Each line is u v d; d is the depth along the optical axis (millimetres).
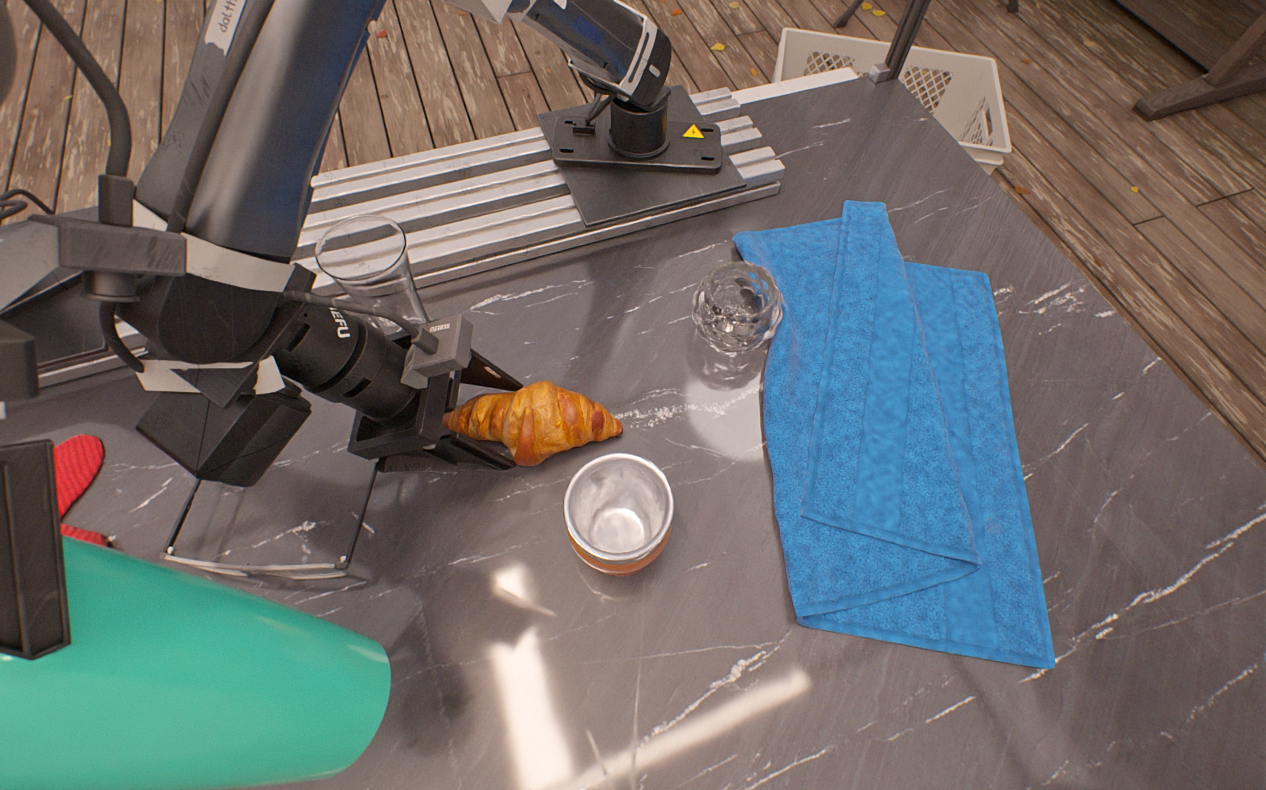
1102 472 557
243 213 290
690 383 584
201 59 279
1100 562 514
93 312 537
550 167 667
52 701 202
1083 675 469
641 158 652
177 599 246
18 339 176
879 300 625
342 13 286
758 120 788
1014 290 663
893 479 531
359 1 290
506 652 457
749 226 692
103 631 216
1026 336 632
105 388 551
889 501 520
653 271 652
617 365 590
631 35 505
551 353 593
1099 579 507
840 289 636
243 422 353
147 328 293
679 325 618
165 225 274
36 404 540
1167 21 2175
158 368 346
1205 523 537
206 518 497
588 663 456
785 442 540
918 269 666
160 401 357
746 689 453
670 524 422
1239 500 550
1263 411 1442
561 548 499
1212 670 475
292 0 267
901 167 756
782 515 508
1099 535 526
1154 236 1722
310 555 486
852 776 428
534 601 477
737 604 483
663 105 618
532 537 502
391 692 441
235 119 276
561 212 644
